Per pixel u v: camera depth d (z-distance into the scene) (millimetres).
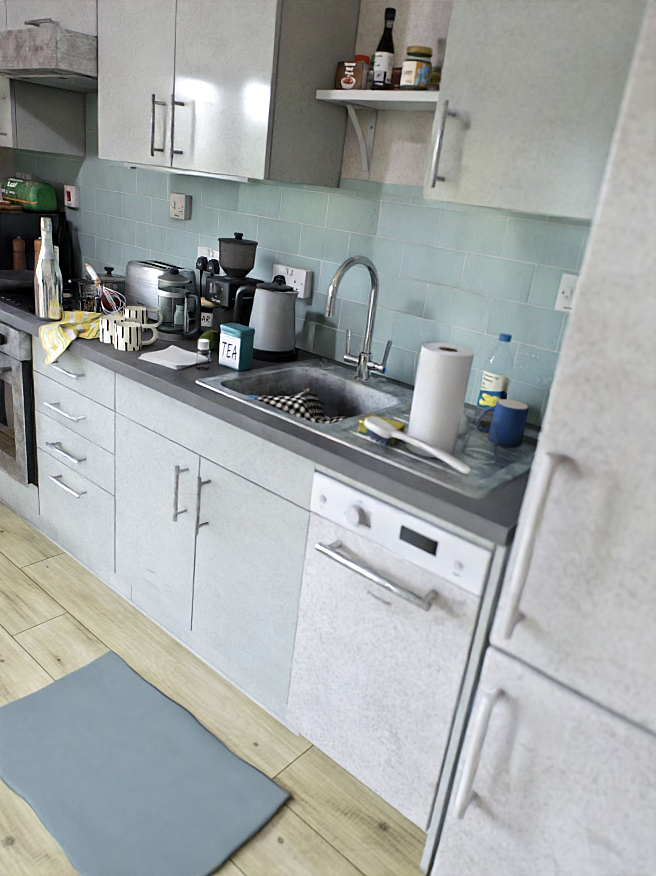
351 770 1609
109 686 1926
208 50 1799
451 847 1382
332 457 1400
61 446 2267
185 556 1910
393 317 1958
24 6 2327
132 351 1967
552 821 1205
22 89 2536
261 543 1674
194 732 1799
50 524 2597
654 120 875
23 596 2278
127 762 1691
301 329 2206
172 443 1838
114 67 2074
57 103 2649
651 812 1077
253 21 1678
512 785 1247
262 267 2265
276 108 1719
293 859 1507
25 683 1910
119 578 2324
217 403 1615
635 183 905
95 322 2174
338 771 1747
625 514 1005
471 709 1360
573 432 1032
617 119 1187
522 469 1425
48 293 2153
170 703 1885
